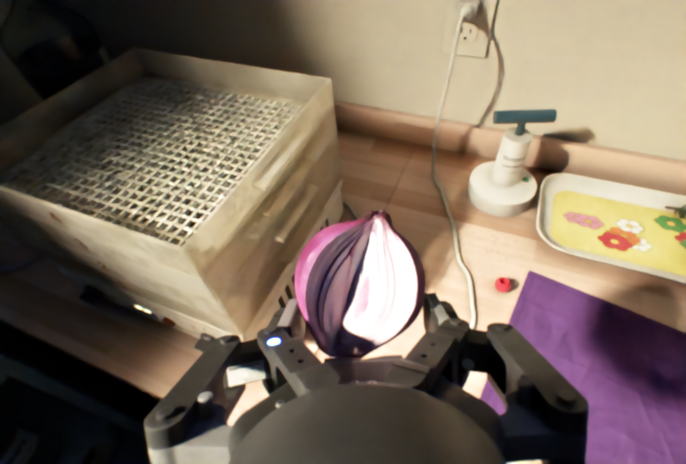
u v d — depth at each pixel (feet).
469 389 1.446
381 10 1.975
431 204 2.094
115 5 2.639
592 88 1.861
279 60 2.449
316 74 2.419
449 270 1.804
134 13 2.626
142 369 1.569
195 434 0.397
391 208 2.091
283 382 0.494
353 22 2.079
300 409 0.278
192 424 0.406
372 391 0.282
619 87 1.813
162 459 0.379
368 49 2.160
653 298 1.651
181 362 1.580
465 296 1.708
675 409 1.360
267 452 0.250
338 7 2.050
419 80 2.179
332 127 1.594
